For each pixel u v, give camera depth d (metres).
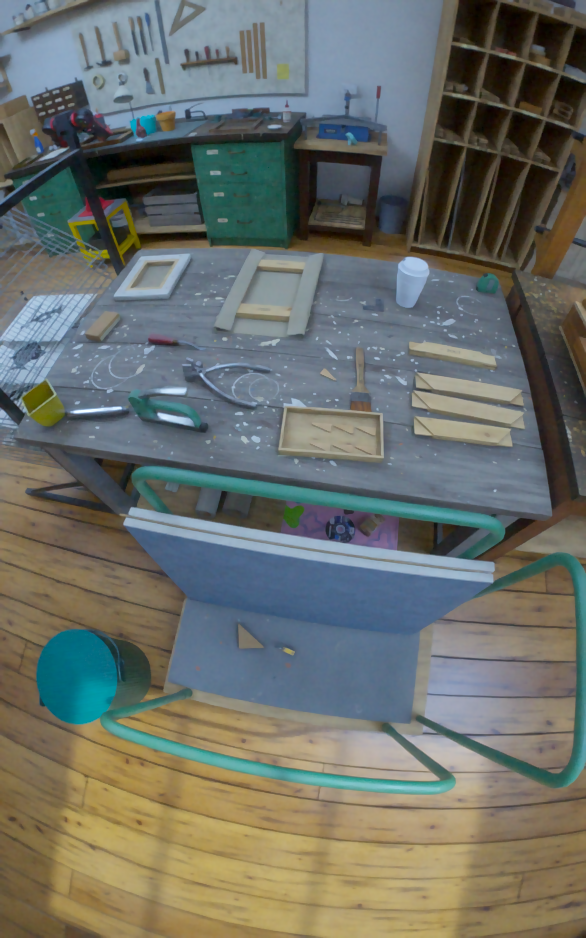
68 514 1.594
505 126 1.552
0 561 1.480
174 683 1.126
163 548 0.834
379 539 1.372
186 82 1.894
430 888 0.880
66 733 1.155
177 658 1.165
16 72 1.633
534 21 0.944
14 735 1.125
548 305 0.955
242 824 1.033
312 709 1.091
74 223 2.164
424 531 1.384
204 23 1.486
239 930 0.811
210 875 0.925
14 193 0.659
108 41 1.540
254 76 1.850
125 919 0.799
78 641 1.032
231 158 1.945
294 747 1.171
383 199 2.568
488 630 1.348
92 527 1.566
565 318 0.842
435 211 2.595
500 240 2.262
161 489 1.475
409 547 1.356
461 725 1.183
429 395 0.854
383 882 0.908
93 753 1.127
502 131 1.605
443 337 0.976
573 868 0.836
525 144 1.709
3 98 1.815
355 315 1.014
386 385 0.891
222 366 0.890
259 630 1.213
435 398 0.850
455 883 0.881
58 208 2.290
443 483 0.768
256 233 2.461
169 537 0.762
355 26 1.470
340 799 1.075
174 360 0.940
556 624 1.338
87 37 1.483
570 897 0.769
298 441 0.811
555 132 1.623
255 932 0.809
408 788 0.491
